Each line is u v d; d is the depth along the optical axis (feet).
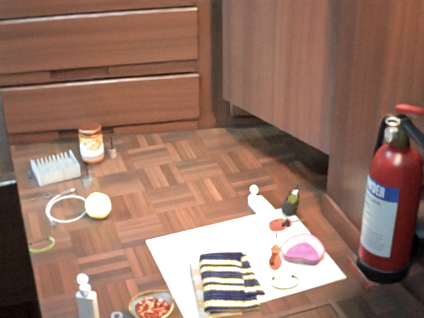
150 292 5.235
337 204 5.993
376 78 5.007
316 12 5.690
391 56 4.759
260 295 5.322
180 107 7.367
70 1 6.707
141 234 6.017
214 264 5.524
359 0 5.031
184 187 6.638
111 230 6.068
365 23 5.012
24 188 6.646
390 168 4.312
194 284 5.402
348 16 5.231
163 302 5.172
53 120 7.229
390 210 4.415
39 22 6.696
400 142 4.304
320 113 6.052
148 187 6.644
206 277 5.378
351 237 5.751
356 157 5.515
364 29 5.041
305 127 6.266
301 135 6.345
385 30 4.771
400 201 4.372
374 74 5.023
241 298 5.226
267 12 6.159
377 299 5.273
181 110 7.386
